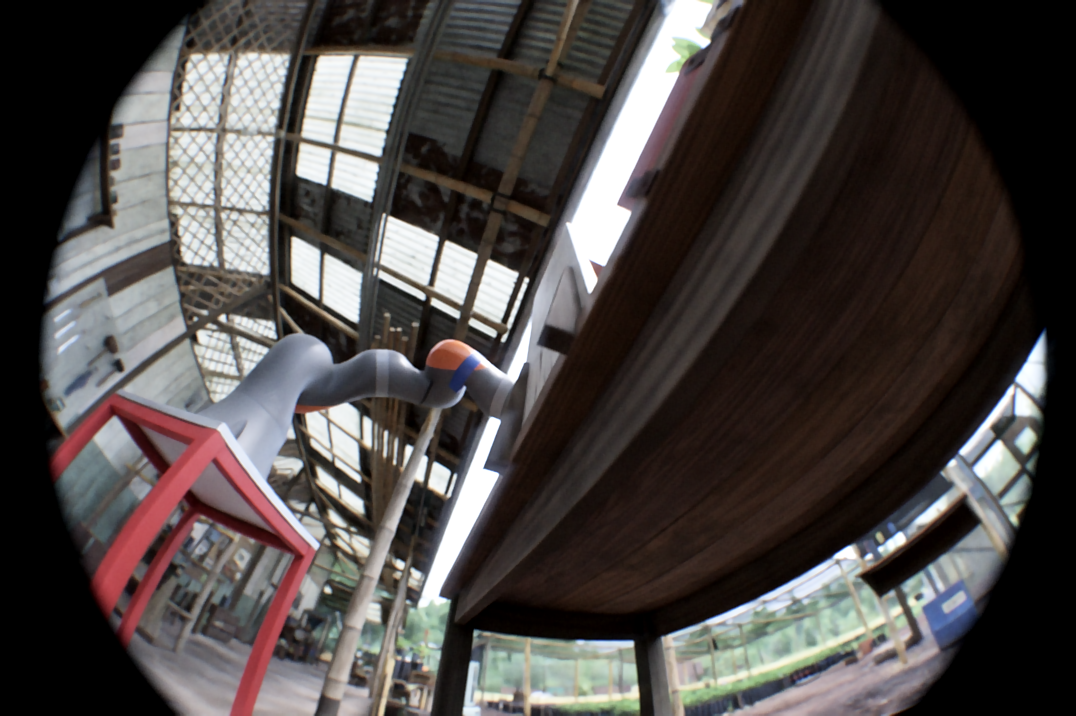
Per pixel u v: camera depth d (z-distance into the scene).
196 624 1.547
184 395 1.989
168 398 1.778
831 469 0.384
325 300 3.117
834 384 0.287
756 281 0.144
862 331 0.247
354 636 1.091
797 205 0.119
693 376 0.181
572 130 1.731
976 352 0.239
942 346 0.243
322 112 2.071
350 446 4.421
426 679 1.857
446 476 3.834
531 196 2.021
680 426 0.325
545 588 0.650
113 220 0.763
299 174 2.468
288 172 2.415
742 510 0.438
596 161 1.680
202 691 0.524
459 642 0.600
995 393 0.197
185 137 1.691
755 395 0.298
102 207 0.678
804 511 0.459
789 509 0.449
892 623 1.126
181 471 0.229
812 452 0.356
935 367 0.263
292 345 0.612
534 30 1.441
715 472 0.375
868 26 0.054
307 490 5.994
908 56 0.082
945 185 0.138
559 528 0.291
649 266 0.229
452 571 0.611
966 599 0.596
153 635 0.665
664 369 0.203
